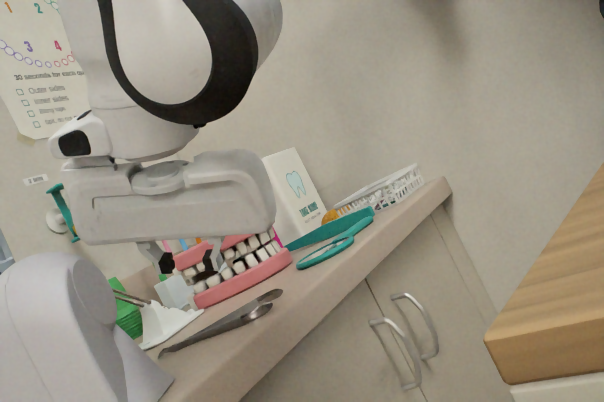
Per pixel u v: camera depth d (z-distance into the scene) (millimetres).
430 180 1140
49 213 1070
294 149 1235
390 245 827
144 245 594
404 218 900
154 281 1183
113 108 489
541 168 1041
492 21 1016
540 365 154
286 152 1205
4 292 435
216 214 559
